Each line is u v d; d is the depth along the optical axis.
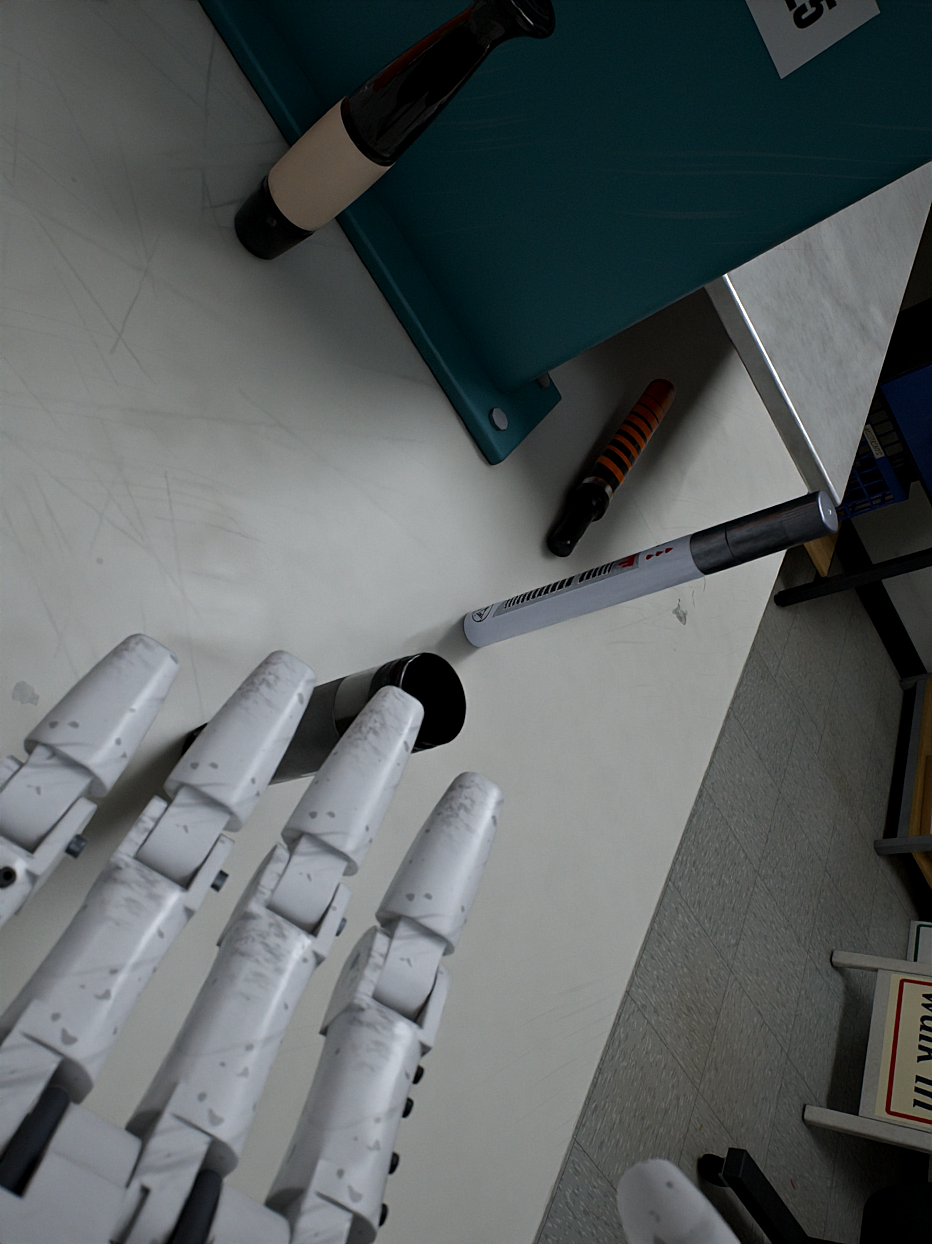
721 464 0.559
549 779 0.354
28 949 0.202
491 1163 0.283
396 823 0.291
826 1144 2.221
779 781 2.556
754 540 0.264
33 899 0.206
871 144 0.276
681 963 1.969
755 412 0.626
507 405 0.387
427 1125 0.269
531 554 0.385
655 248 0.322
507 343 0.369
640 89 0.296
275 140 0.334
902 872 3.064
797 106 0.279
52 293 0.250
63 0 0.279
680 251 0.319
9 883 0.113
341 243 0.347
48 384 0.242
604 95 0.302
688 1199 0.106
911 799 3.016
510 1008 0.306
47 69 0.268
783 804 2.536
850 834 2.825
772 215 0.299
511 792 0.336
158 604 0.249
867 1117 2.110
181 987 0.225
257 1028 0.119
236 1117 0.110
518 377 0.376
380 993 0.135
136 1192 0.098
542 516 0.399
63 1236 0.085
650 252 0.323
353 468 0.319
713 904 2.128
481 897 0.310
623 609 0.428
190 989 0.227
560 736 0.366
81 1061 0.104
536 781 0.348
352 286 0.345
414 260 0.365
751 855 2.324
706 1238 0.101
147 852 0.130
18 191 0.250
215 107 0.316
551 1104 0.309
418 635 0.321
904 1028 2.255
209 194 0.303
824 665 3.036
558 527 0.395
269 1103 0.234
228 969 0.124
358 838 0.145
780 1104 2.114
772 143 0.288
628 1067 1.747
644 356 0.518
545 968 0.324
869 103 0.271
